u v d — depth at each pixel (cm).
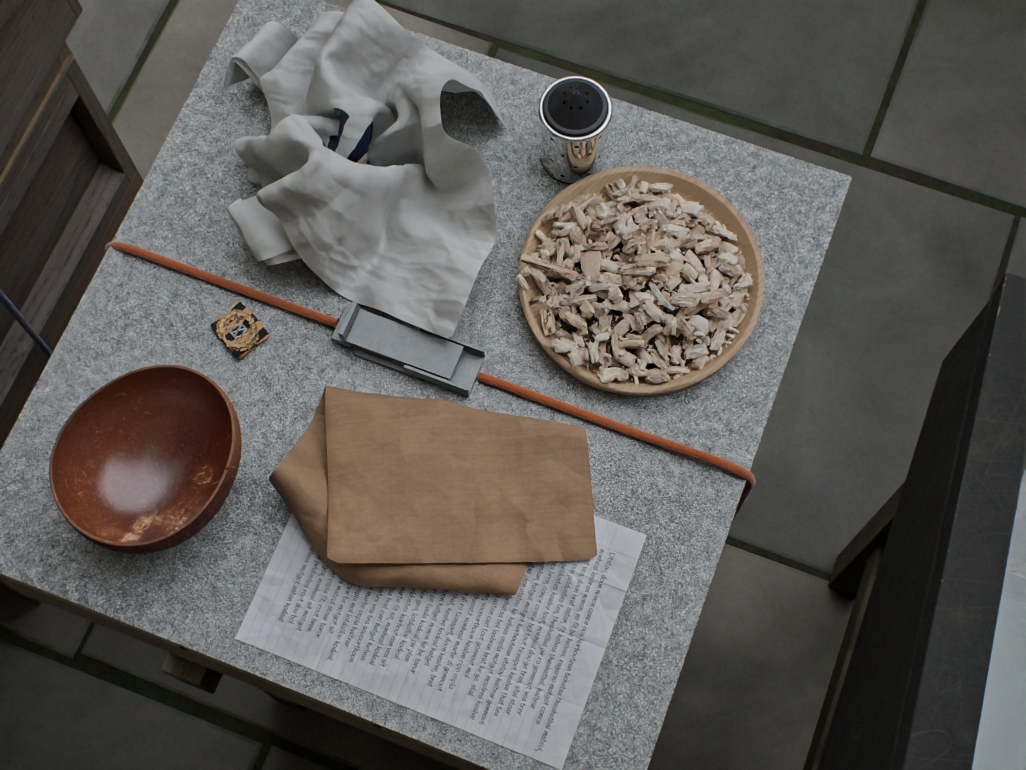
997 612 93.2
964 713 88.5
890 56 210.3
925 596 97.6
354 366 103.2
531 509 98.1
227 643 96.7
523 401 102.1
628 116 109.7
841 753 108.1
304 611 97.3
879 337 195.7
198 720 180.2
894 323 196.3
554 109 101.2
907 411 192.1
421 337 102.3
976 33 211.3
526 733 94.4
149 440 100.2
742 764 177.3
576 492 98.8
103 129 146.8
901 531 116.9
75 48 212.8
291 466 96.9
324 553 96.7
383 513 96.3
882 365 194.3
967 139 205.6
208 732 179.6
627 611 97.0
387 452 98.3
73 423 95.8
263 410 102.2
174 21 214.1
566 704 95.0
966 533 96.7
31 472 101.0
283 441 101.4
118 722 180.2
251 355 103.6
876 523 160.7
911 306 197.1
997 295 112.2
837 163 204.6
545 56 211.8
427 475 98.0
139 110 209.2
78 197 152.0
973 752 87.0
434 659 96.1
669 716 179.3
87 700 181.2
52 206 147.3
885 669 102.5
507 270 105.5
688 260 102.1
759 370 102.6
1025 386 105.3
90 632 184.5
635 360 101.7
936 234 200.6
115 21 214.2
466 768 103.7
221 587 98.0
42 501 100.3
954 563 95.1
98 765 178.5
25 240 144.5
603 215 103.9
